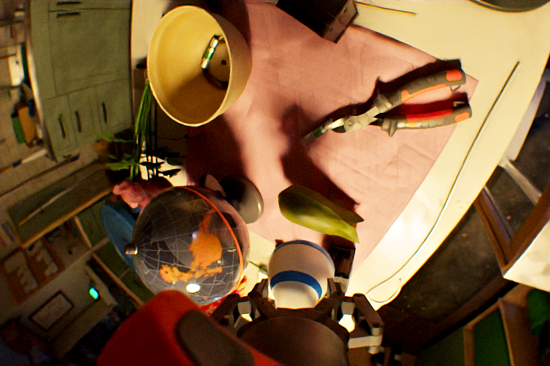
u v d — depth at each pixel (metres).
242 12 0.304
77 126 1.333
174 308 0.065
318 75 0.306
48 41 0.876
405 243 0.360
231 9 0.308
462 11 0.186
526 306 0.940
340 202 0.382
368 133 0.312
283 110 0.353
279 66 0.323
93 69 1.277
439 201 0.304
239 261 0.314
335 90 0.305
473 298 1.247
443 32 0.210
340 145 0.339
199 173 0.506
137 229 0.284
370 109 0.282
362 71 0.278
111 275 1.684
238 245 0.313
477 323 1.161
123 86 1.583
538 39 0.149
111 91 1.503
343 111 0.314
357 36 0.259
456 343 1.209
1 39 0.801
